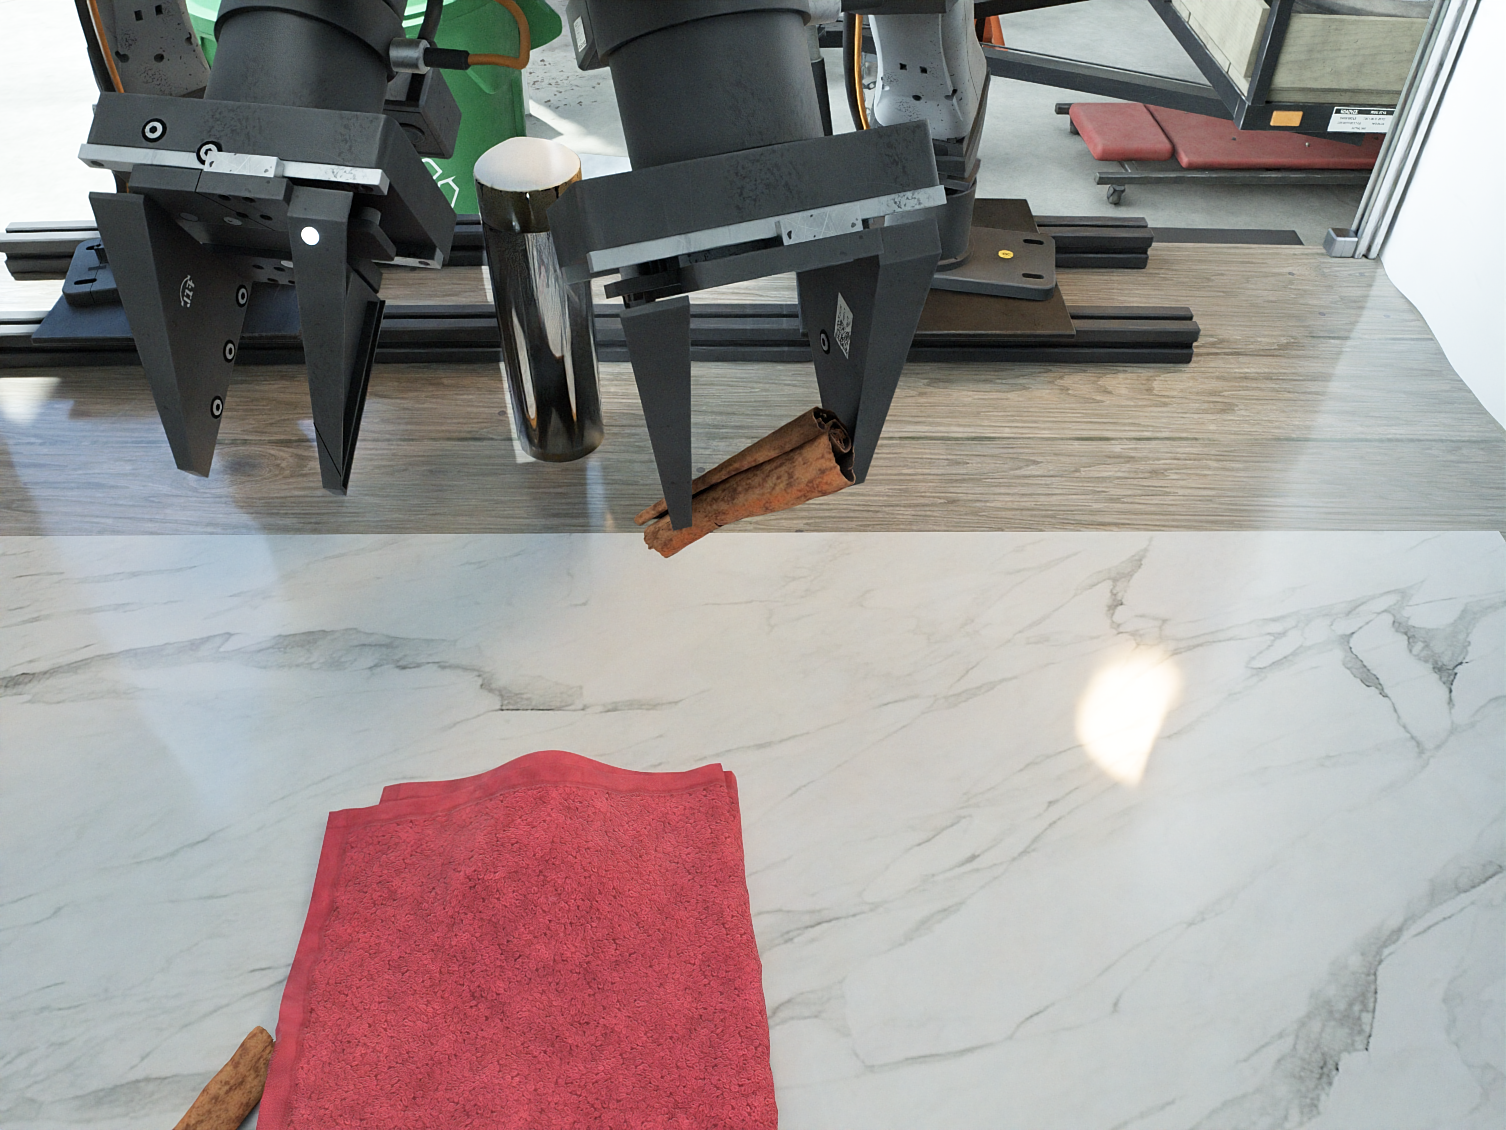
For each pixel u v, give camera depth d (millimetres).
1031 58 2610
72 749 598
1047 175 2965
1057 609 678
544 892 509
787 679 639
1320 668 649
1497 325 803
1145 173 2803
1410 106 867
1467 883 555
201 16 1809
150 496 735
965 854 565
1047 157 3034
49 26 3633
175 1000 506
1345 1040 501
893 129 323
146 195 362
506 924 504
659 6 307
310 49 375
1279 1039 501
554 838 523
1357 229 953
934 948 531
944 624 668
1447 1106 480
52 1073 482
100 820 569
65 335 795
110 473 750
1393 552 714
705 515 402
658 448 356
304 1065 472
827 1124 476
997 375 835
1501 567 707
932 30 634
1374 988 518
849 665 646
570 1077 473
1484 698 635
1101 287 918
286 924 533
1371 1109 480
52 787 582
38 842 559
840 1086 487
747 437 782
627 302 368
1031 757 605
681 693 631
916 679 640
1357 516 738
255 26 374
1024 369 840
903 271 333
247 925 532
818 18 342
